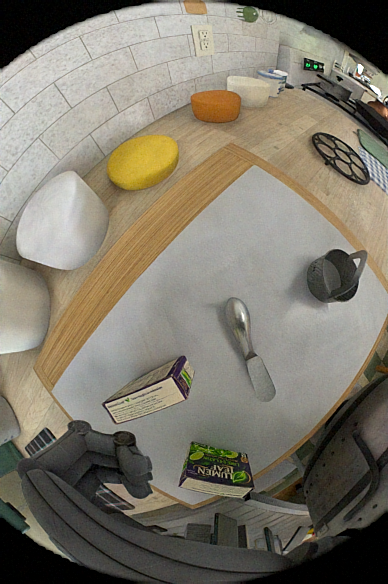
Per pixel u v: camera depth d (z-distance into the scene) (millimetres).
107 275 238
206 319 216
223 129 274
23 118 91
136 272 233
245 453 186
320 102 270
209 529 215
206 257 224
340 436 158
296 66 189
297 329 201
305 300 203
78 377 225
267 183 227
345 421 174
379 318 183
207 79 240
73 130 189
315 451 193
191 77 217
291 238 215
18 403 259
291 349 199
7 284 173
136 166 241
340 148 227
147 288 226
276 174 228
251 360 197
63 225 178
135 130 288
